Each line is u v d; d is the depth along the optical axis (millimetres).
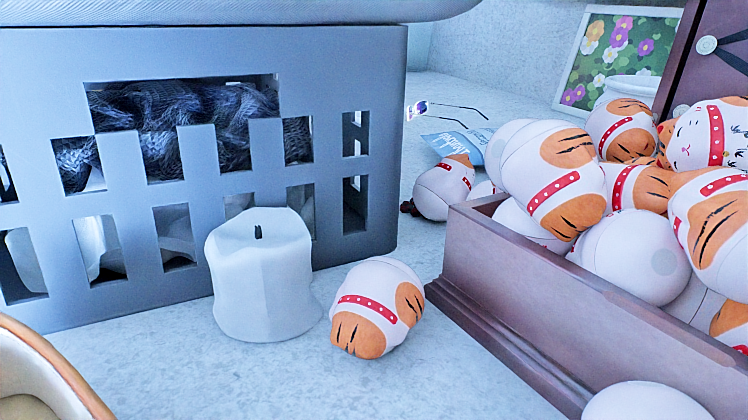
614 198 307
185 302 368
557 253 313
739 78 382
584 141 276
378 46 358
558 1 1037
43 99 276
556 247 311
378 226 424
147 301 353
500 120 934
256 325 320
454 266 355
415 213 515
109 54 282
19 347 226
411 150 741
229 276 303
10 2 243
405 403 283
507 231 310
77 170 349
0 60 260
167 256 376
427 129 858
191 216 343
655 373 233
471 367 312
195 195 338
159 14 282
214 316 341
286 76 335
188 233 441
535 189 280
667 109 436
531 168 277
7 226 293
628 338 242
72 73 277
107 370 301
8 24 259
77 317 334
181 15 289
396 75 374
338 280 402
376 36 354
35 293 368
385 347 297
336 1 324
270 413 274
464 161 485
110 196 313
